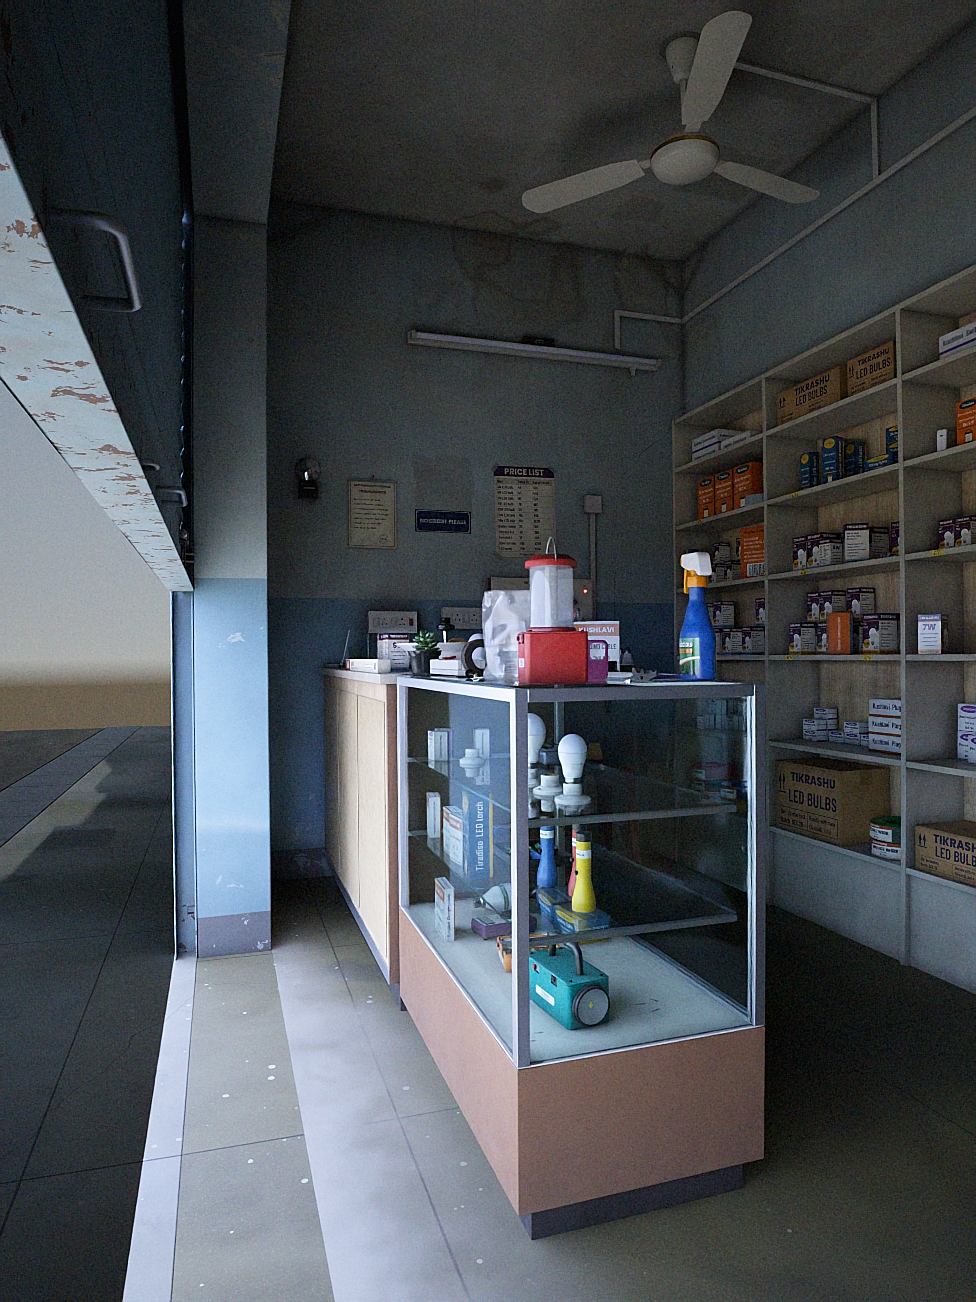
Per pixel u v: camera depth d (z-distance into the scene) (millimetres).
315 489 3473
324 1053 1940
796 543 3009
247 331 2609
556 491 3853
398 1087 1784
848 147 2955
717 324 3775
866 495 2876
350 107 2868
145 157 1311
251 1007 2200
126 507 1120
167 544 1491
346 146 3095
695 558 1405
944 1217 1333
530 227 3712
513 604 3740
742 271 3585
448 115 2919
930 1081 1772
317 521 3515
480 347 3708
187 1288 1198
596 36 2536
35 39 551
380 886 2246
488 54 2614
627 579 3966
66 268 636
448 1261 1257
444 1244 1295
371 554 3587
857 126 2909
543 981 1481
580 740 1417
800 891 2920
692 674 1398
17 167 340
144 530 1324
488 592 3748
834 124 2965
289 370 3479
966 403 2292
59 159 603
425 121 2952
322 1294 1189
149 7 1361
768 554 3060
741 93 2801
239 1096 1746
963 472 2501
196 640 2563
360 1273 1231
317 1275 1227
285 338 3473
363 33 2515
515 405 3791
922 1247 1265
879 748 2660
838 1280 1202
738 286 3615
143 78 1236
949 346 2384
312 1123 1643
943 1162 1482
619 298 3955
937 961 2347
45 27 555
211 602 2577
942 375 2382
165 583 2271
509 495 3781
